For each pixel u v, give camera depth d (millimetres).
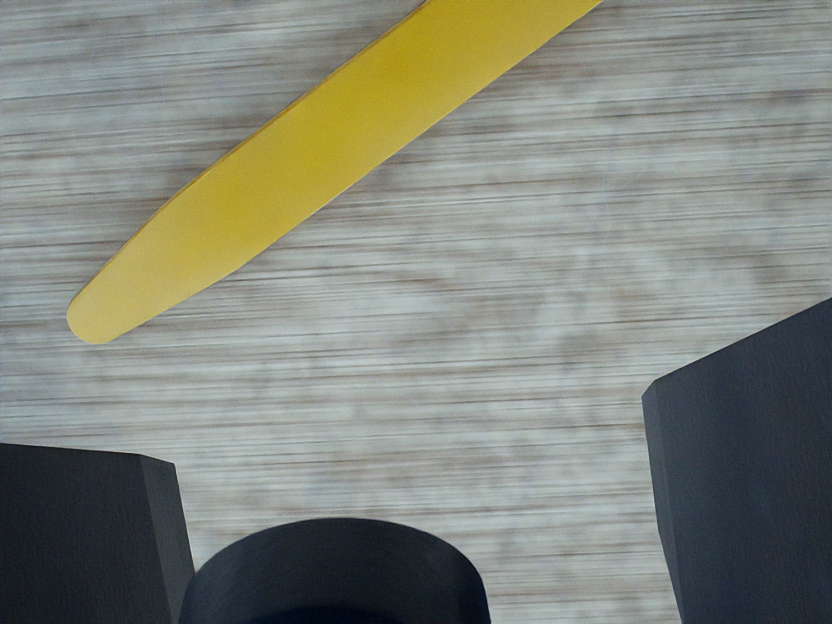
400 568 70
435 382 377
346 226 367
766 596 133
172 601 157
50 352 384
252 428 385
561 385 375
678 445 148
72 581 136
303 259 371
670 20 347
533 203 362
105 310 375
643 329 369
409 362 376
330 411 382
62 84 363
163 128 364
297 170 360
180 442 388
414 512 388
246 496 391
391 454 384
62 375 385
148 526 152
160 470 161
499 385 376
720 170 356
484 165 360
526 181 360
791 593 127
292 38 355
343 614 66
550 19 345
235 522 393
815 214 357
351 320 374
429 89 352
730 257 362
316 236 369
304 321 375
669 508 154
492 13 346
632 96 352
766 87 349
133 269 371
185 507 393
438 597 70
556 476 382
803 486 121
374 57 351
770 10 344
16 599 127
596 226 362
